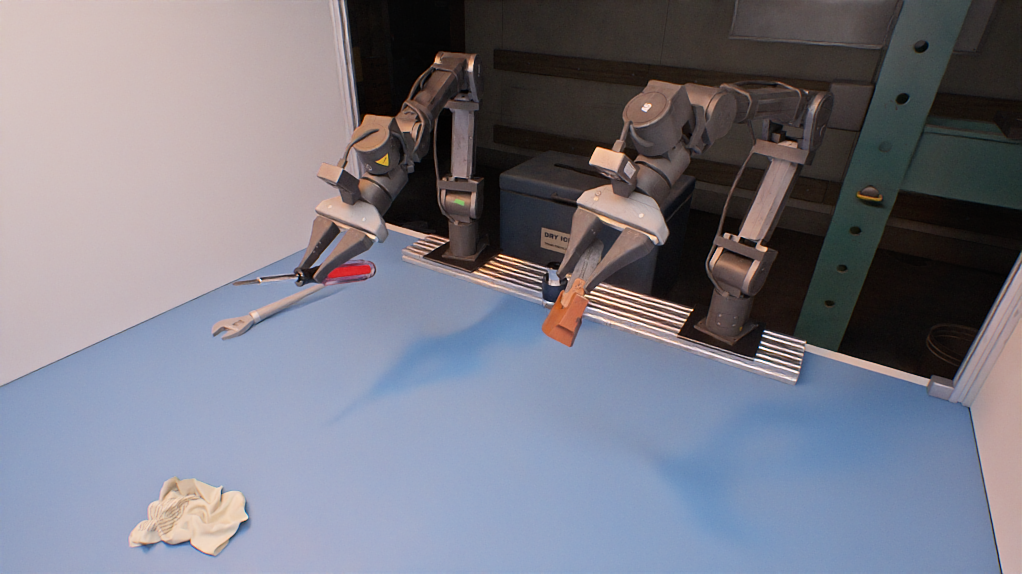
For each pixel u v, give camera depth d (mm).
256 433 831
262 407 881
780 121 840
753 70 3336
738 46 3324
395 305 1160
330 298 1178
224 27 1066
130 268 1036
